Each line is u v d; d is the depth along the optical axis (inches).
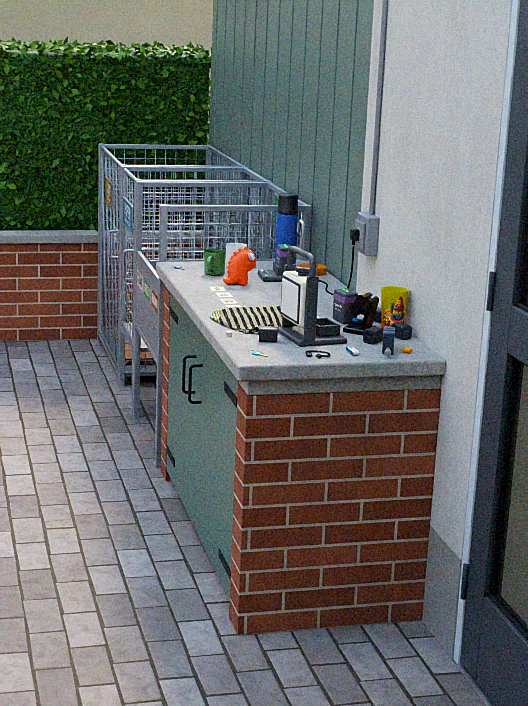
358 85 168.10
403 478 143.76
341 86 175.08
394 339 140.80
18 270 253.44
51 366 241.54
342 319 153.24
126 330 220.63
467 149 133.29
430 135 143.09
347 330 149.49
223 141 247.09
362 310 149.25
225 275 176.65
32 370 238.41
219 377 149.96
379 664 139.38
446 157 138.80
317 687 134.13
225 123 244.98
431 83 142.39
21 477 187.33
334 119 178.53
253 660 139.09
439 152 140.68
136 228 205.29
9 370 238.11
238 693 132.54
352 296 152.72
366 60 164.27
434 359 140.20
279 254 174.55
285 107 202.51
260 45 216.78
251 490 139.69
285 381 137.17
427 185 144.37
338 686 134.61
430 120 142.97
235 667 137.57
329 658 140.20
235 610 144.67
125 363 235.96
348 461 141.55
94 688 132.20
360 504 143.35
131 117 256.88
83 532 169.52
